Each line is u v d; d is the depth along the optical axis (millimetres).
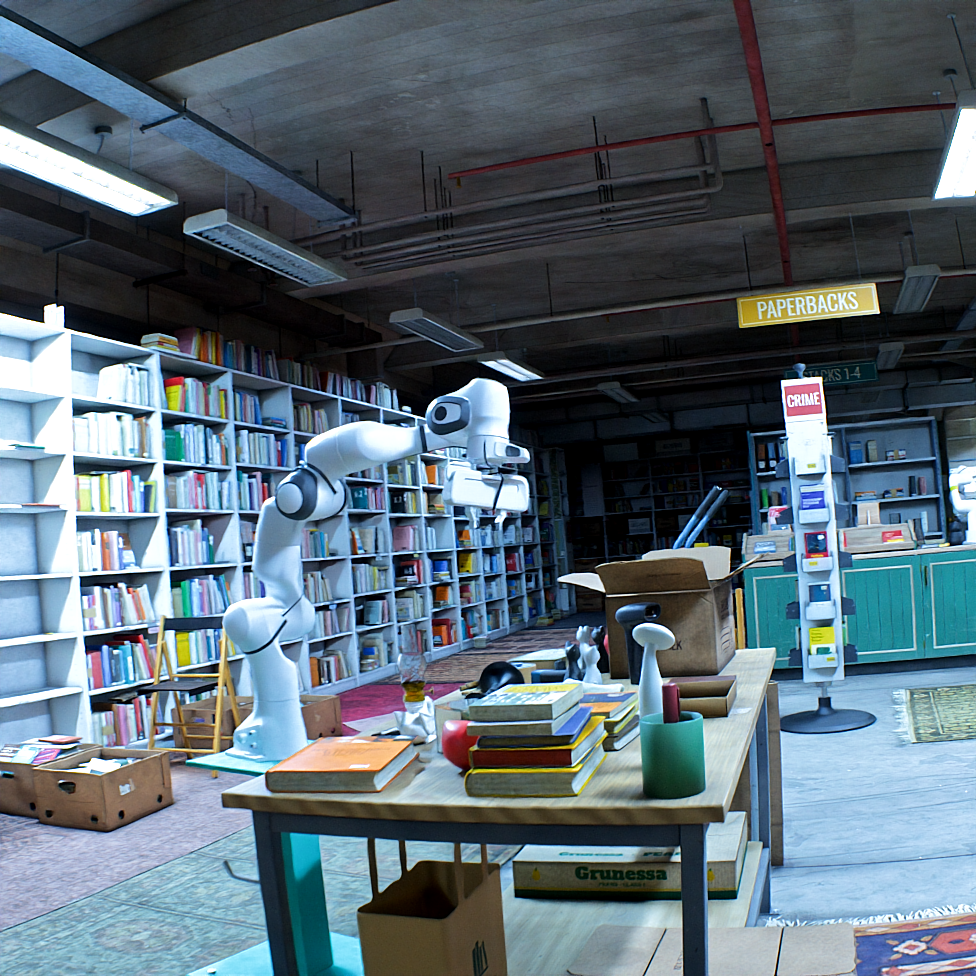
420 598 9296
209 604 6055
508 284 8422
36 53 3020
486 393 2059
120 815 3765
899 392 13771
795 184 5747
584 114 4976
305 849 2276
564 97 4753
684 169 4826
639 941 1849
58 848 3381
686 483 15511
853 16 3846
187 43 3477
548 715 1250
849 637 6178
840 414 14277
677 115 5020
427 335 7727
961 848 2657
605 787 1240
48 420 4921
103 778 3651
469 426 2068
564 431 15534
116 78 3340
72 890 2895
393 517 9253
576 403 16051
